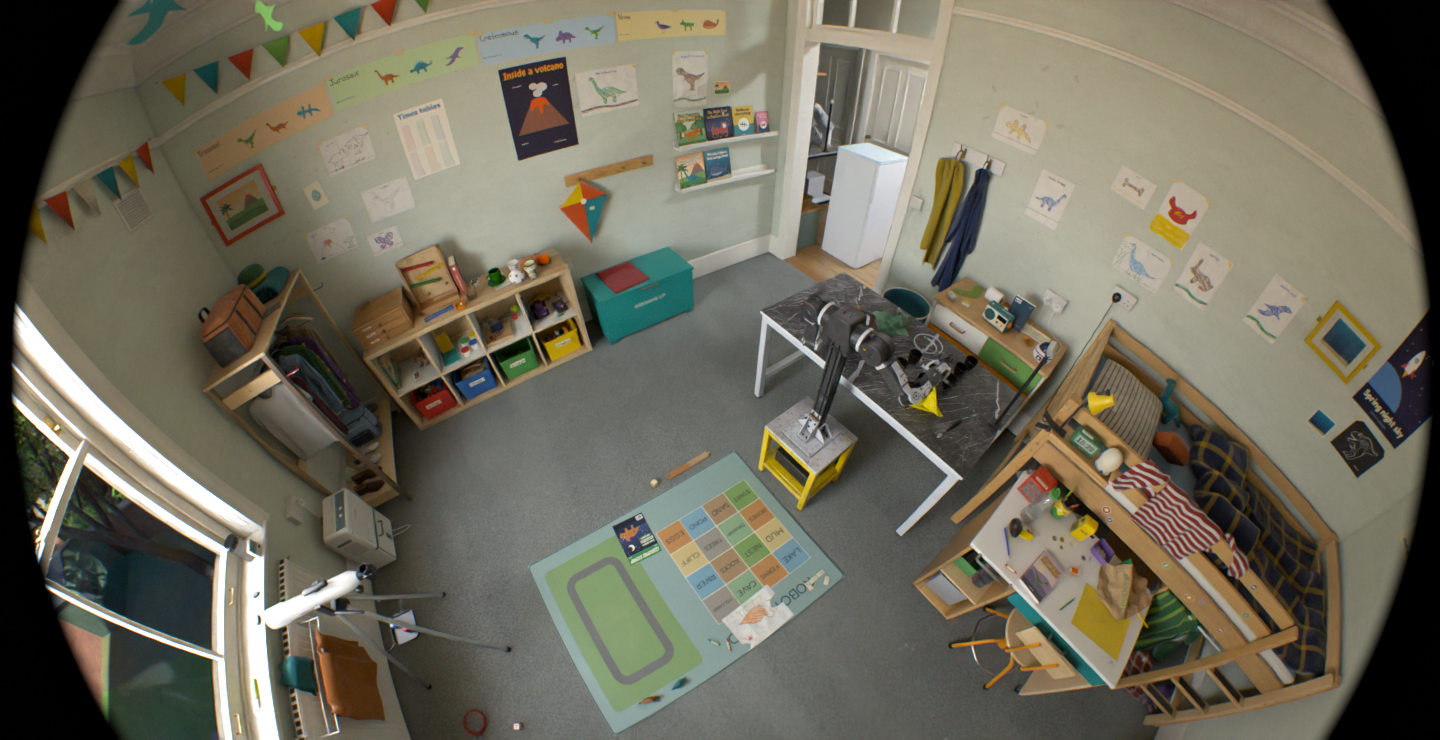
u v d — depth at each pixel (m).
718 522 2.125
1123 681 1.182
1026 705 1.312
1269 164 0.653
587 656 1.601
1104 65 1.107
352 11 1.030
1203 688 0.910
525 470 2.313
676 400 2.724
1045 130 1.538
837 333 1.460
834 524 2.114
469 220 2.210
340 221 1.664
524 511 2.123
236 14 0.629
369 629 1.377
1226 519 0.854
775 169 3.456
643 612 1.774
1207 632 1.165
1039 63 1.367
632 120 2.437
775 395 2.762
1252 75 0.546
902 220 2.612
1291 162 0.557
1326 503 0.632
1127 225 1.392
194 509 0.770
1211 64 0.683
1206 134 0.859
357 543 1.547
